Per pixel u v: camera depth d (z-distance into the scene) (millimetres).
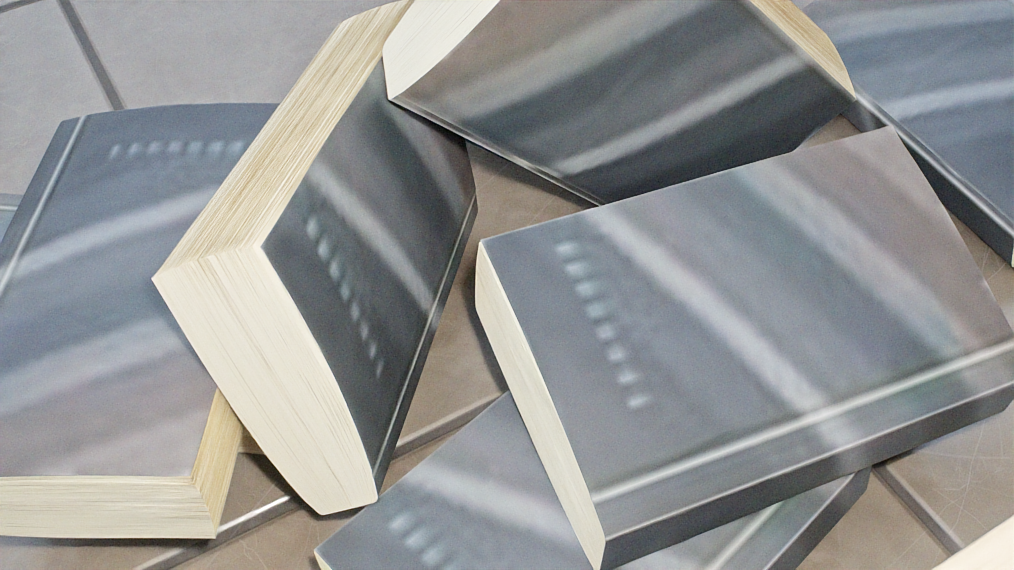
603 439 332
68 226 394
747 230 377
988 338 376
